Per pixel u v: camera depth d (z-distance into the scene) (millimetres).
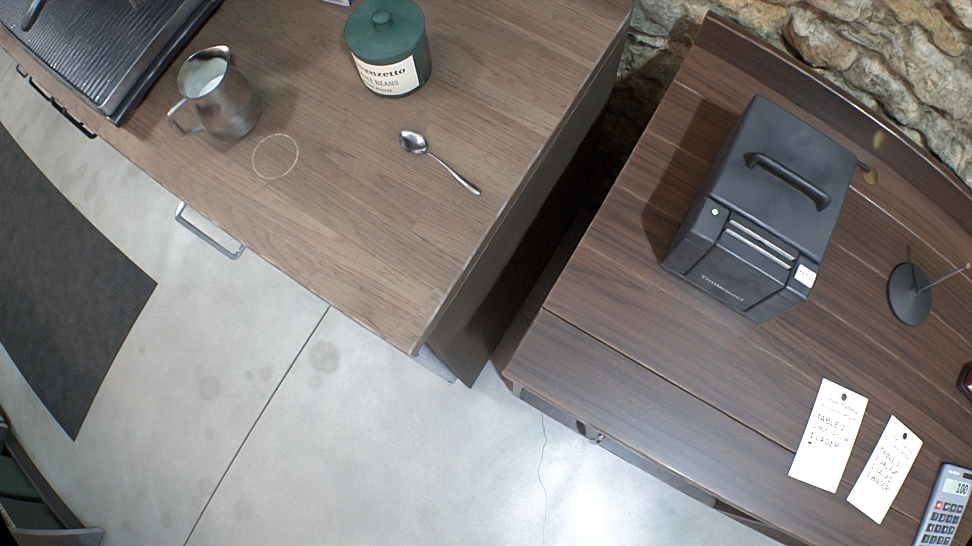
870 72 703
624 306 726
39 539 1100
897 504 632
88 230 1752
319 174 787
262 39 854
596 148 1400
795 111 793
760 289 620
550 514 1489
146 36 755
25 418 1576
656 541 1456
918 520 620
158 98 836
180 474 1535
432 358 994
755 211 605
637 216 756
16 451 1473
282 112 816
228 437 1565
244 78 767
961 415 657
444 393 1586
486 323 1184
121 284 1693
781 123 632
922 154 696
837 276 725
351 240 760
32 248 1745
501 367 1601
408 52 723
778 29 777
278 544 1479
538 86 812
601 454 1528
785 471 660
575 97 808
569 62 821
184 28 797
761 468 664
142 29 758
